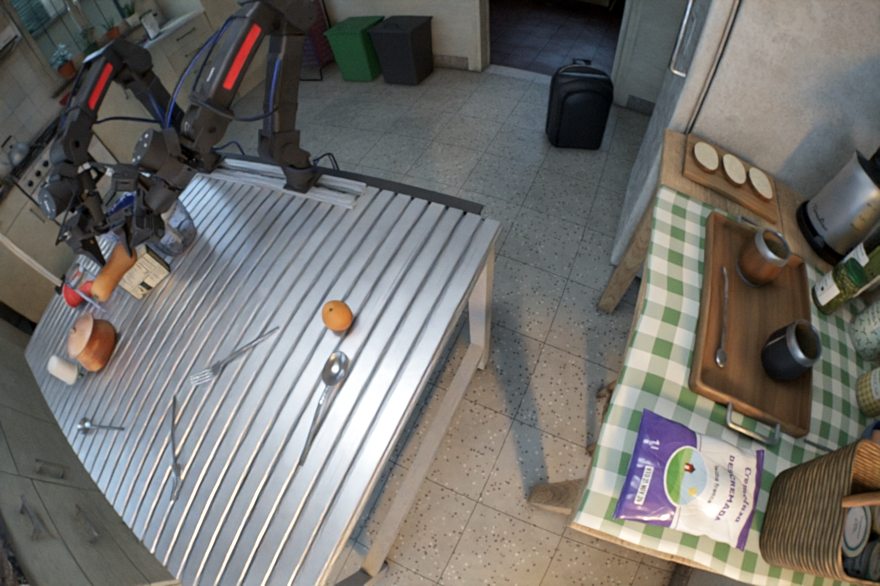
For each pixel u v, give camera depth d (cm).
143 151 37.6
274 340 59.3
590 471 43.4
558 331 132.6
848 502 21.2
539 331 133.2
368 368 55.8
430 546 107.0
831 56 33.2
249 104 229.0
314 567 44.4
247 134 208.3
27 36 72.0
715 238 54.7
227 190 77.9
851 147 45.4
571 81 137.7
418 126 188.5
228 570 44.2
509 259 146.6
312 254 66.0
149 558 71.6
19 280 122.6
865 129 39.0
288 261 65.7
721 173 60.3
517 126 182.7
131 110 154.0
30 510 43.0
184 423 54.3
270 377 56.5
